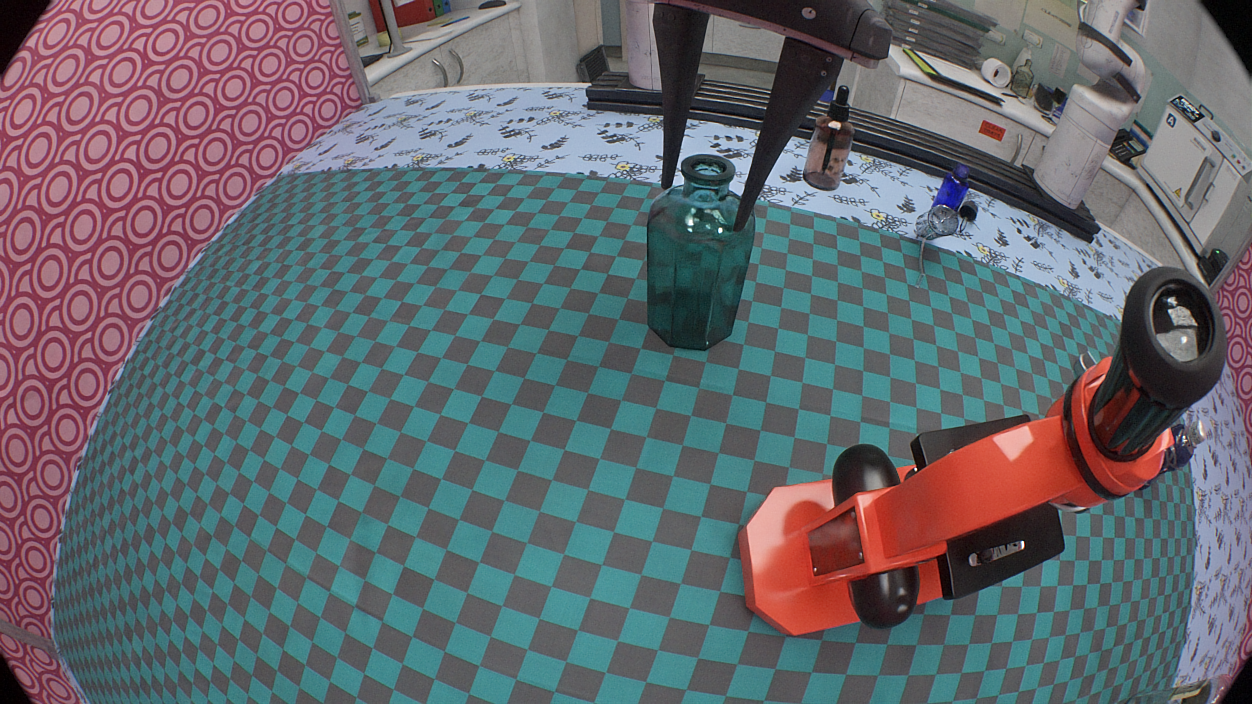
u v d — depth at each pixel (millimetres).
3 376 138
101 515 253
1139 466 75
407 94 727
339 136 642
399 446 316
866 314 370
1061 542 152
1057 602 208
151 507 271
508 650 237
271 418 331
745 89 561
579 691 221
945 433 195
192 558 250
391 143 589
